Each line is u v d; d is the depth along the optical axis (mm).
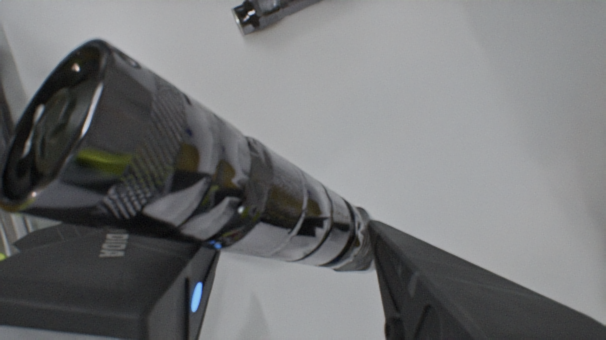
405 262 68
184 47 290
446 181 244
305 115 266
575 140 243
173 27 296
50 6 313
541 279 224
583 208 232
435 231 237
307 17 286
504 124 250
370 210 244
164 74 286
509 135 248
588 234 228
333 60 275
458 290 55
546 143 245
